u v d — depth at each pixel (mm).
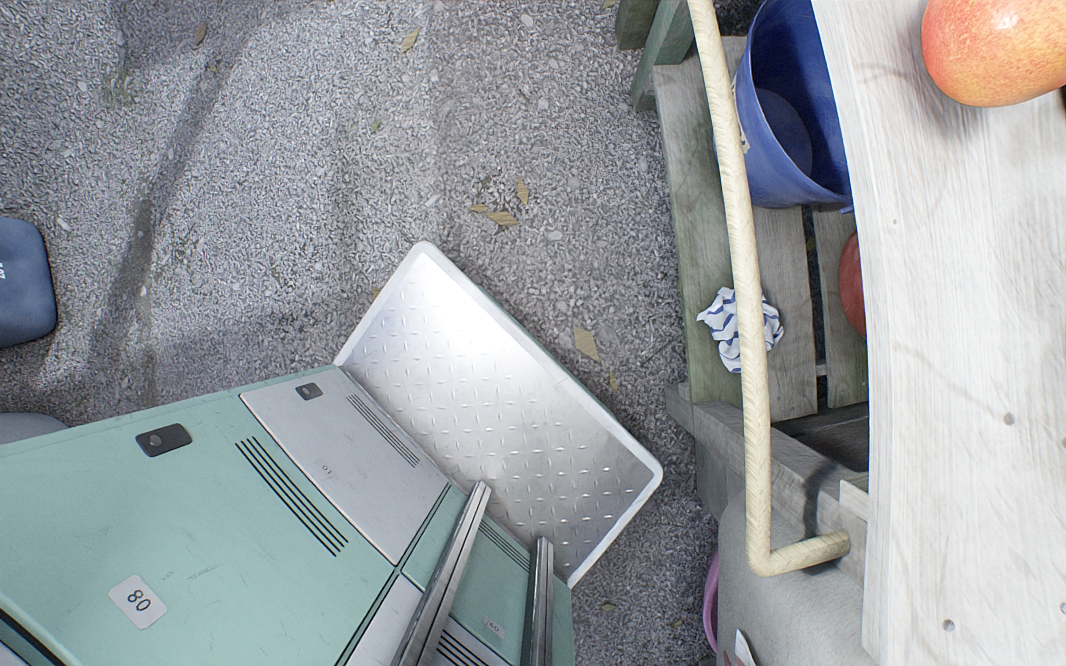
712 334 746
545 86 986
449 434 834
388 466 670
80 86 1037
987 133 223
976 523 225
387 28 999
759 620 429
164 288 1028
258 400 529
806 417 851
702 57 314
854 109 232
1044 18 163
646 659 986
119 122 1033
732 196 310
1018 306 223
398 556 515
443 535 632
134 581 245
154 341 1026
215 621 269
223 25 1018
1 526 222
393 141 1000
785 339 764
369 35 1001
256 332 1016
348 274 1006
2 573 211
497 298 993
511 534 822
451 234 996
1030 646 224
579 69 983
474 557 644
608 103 982
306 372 698
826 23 240
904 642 227
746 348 312
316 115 1007
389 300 837
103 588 231
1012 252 223
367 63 1002
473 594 564
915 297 226
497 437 831
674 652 983
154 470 319
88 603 222
